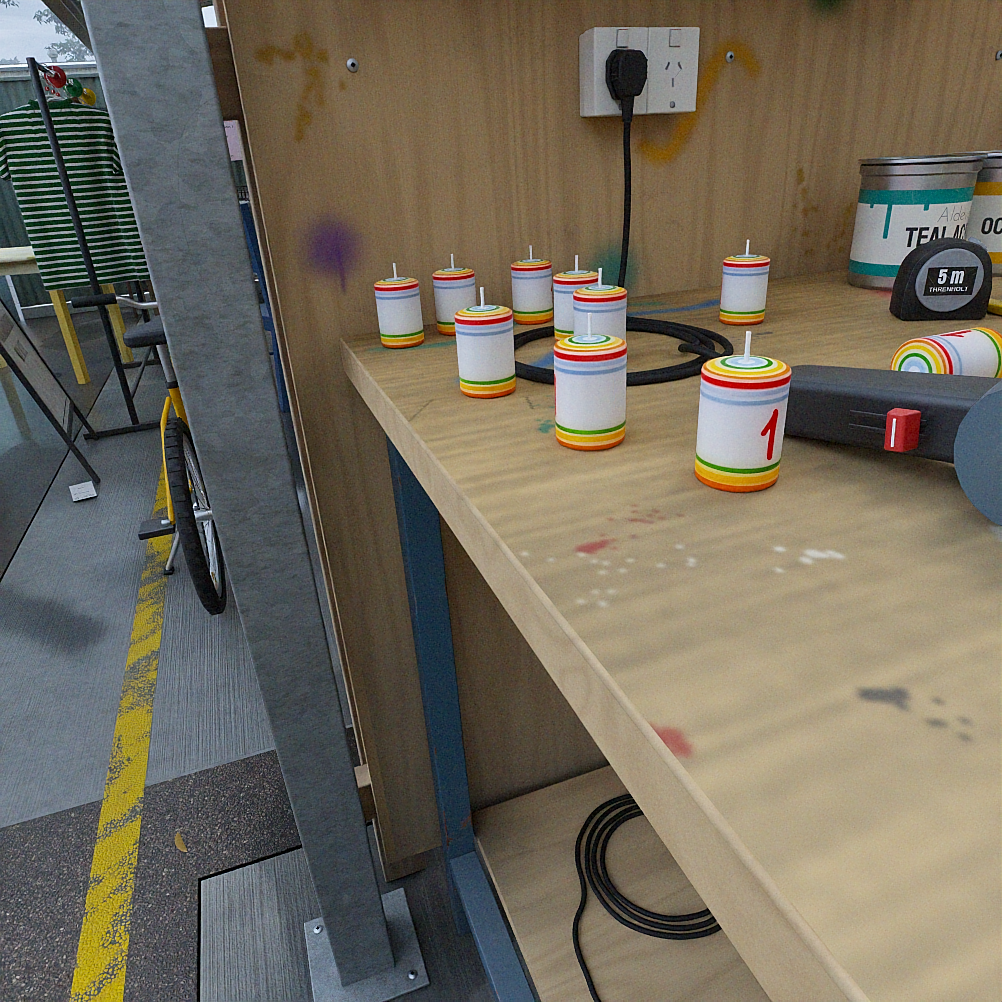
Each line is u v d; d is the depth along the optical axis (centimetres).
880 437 33.6
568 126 70.2
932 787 17.6
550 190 72.2
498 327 46.6
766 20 72.8
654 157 74.5
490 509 33.3
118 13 48.6
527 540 30.4
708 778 18.4
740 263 61.2
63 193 298.3
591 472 36.5
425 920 107.4
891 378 34.2
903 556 27.4
